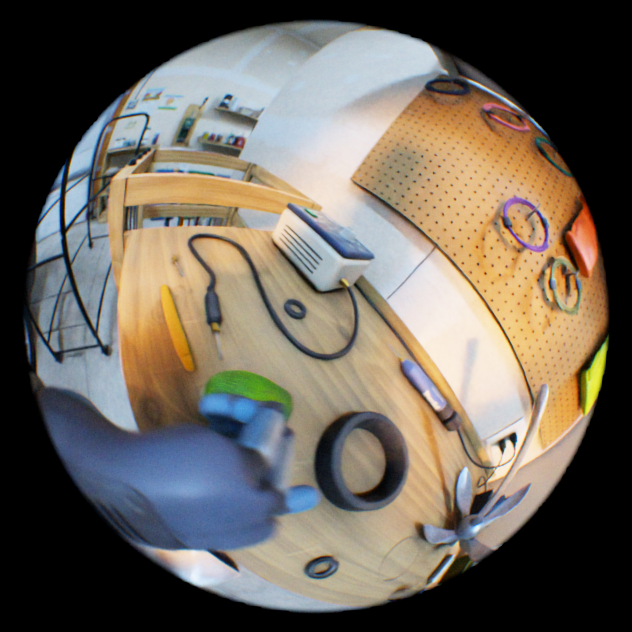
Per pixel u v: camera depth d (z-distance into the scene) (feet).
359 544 0.286
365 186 1.305
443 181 0.881
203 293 0.722
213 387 0.374
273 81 2.858
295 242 1.145
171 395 0.415
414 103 0.670
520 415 0.688
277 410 0.237
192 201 0.911
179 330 0.550
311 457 0.518
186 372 0.491
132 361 0.383
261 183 2.317
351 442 0.626
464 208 0.848
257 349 0.705
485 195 0.697
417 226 1.129
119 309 0.429
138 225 1.699
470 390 1.073
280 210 1.471
